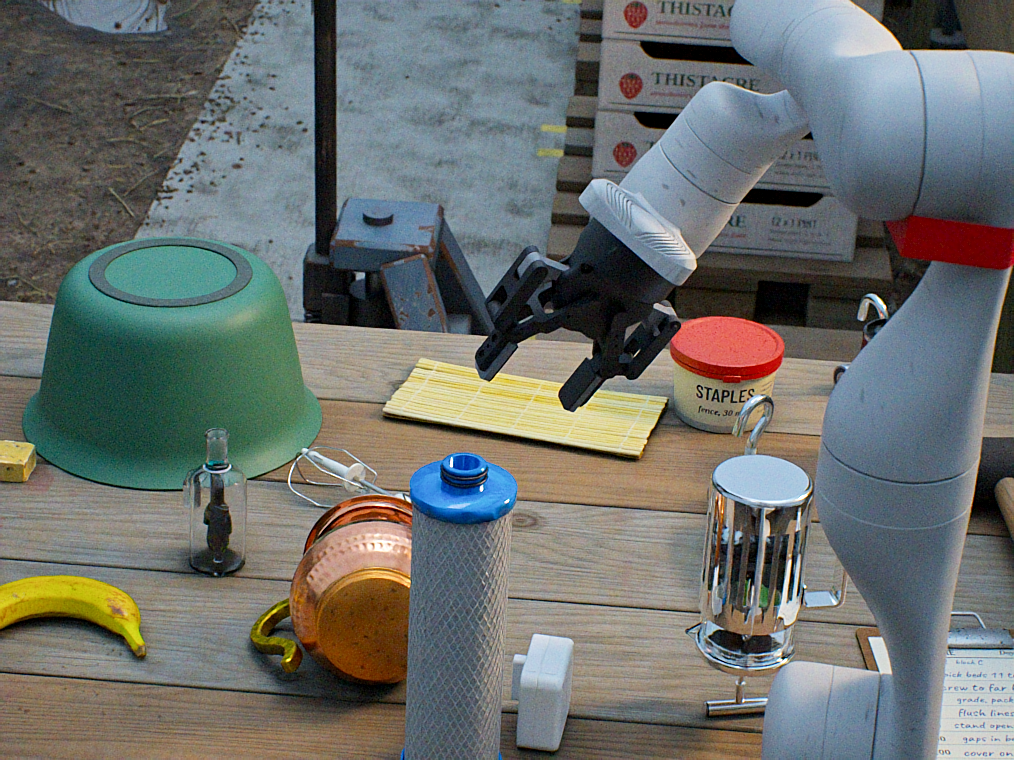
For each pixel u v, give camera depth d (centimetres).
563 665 173.9
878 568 139.0
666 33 402.0
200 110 511.3
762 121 159.8
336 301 348.5
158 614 189.3
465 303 363.7
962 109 125.2
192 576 194.6
